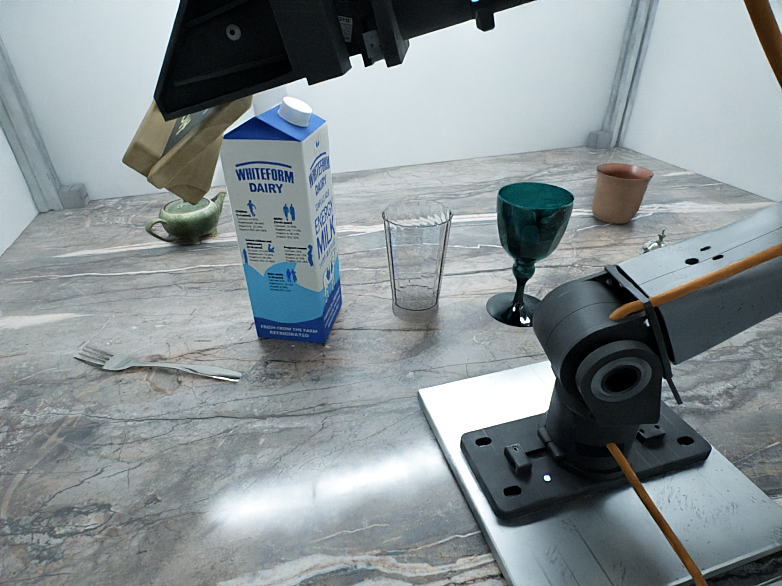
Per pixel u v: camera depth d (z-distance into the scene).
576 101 1.122
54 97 0.828
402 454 0.395
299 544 0.332
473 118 1.070
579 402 0.337
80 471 0.388
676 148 1.031
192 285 0.641
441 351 0.510
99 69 0.826
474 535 0.334
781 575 0.309
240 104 0.200
